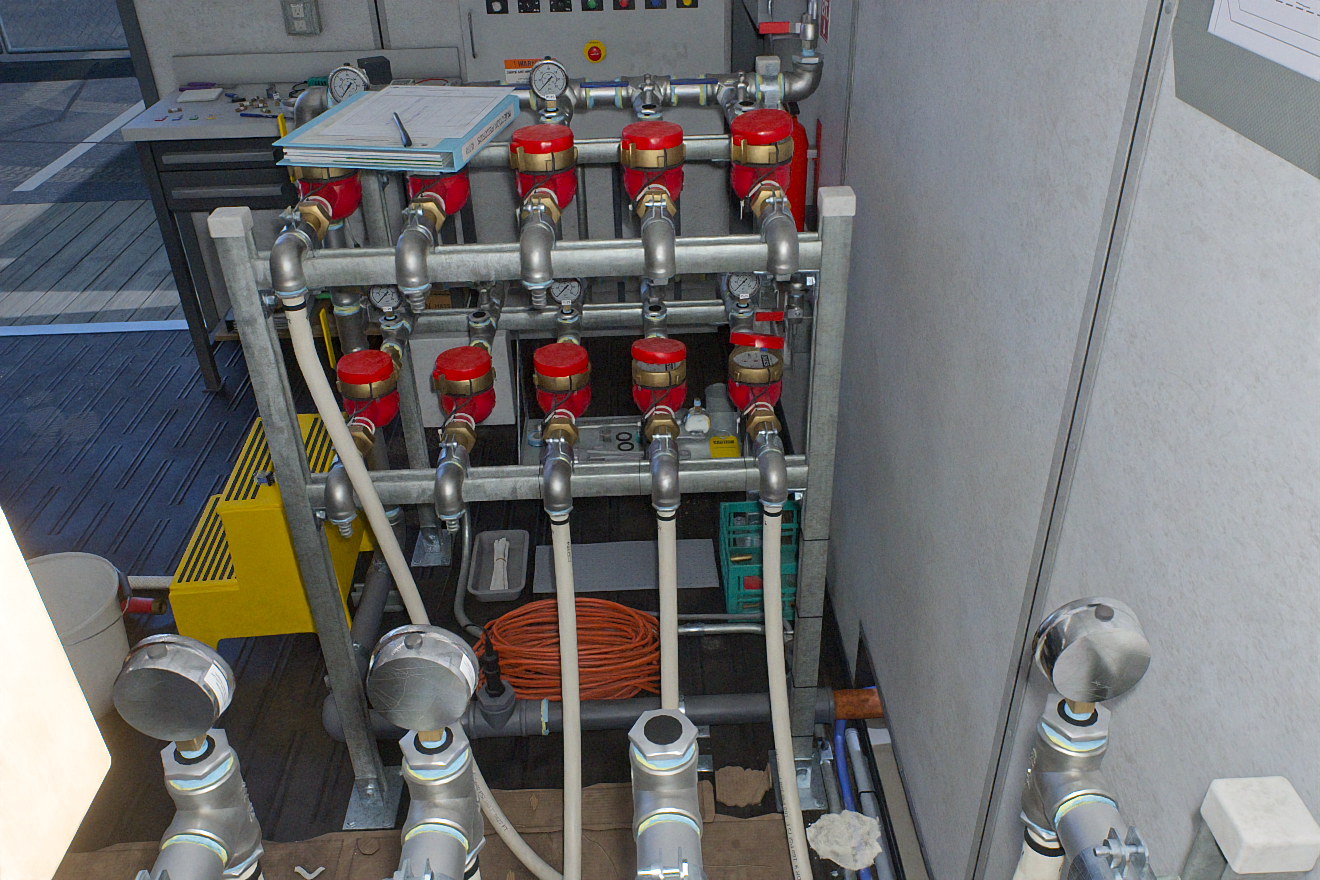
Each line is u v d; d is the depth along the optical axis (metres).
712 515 2.892
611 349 3.731
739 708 2.144
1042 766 0.702
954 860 1.560
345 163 1.502
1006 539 1.282
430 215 1.529
